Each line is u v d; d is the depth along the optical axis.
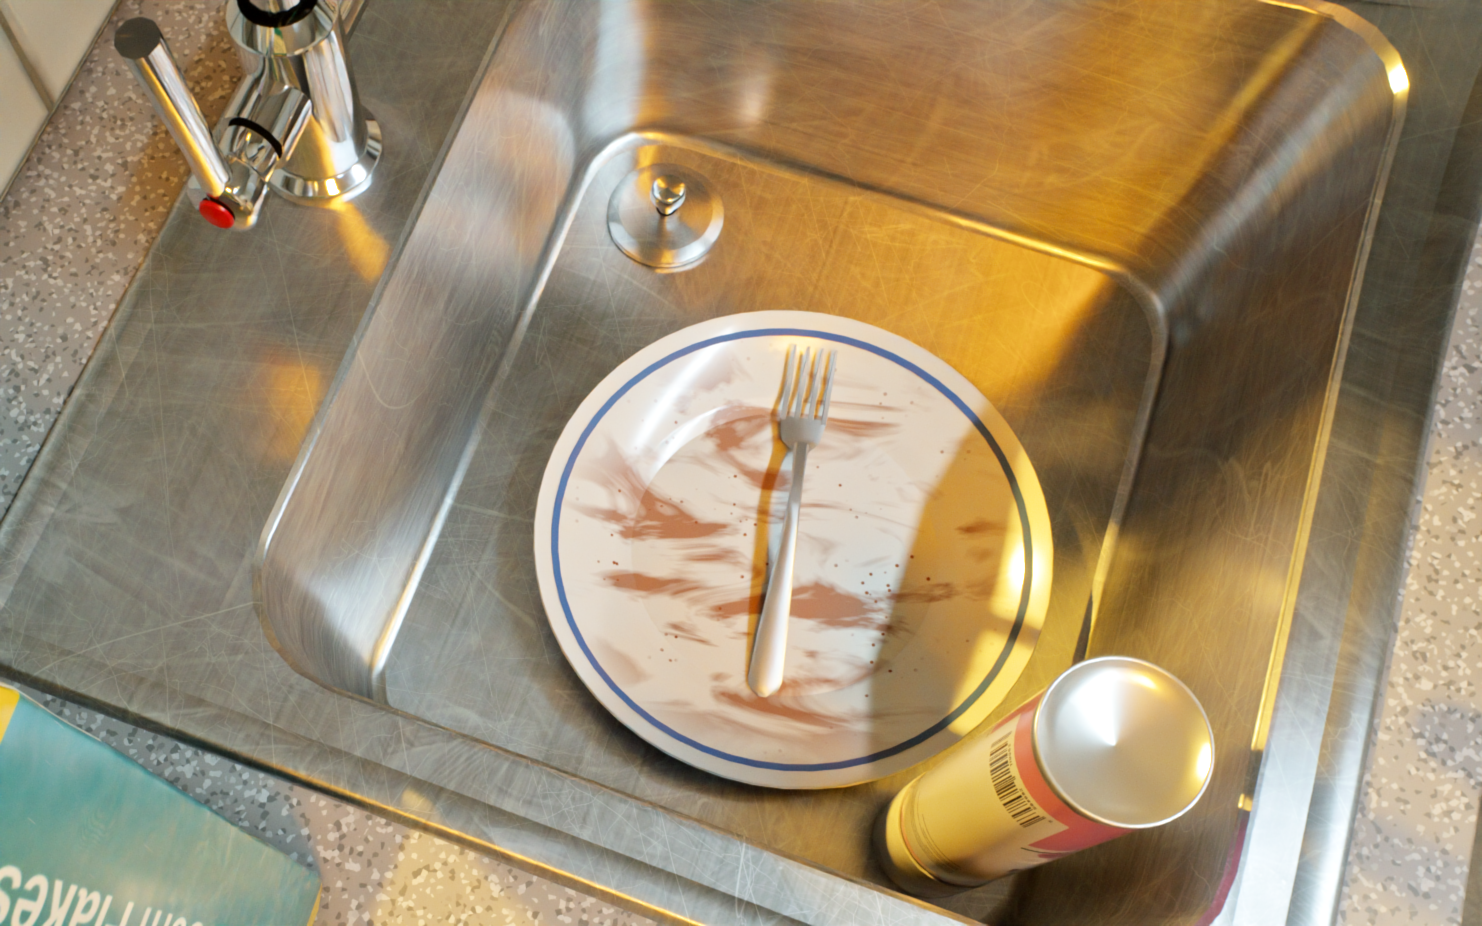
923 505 0.643
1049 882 0.565
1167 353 0.667
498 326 0.657
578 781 0.436
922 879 0.552
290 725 0.444
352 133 0.490
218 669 0.451
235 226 0.455
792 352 0.659
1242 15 0.540
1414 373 0.473
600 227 0.705
